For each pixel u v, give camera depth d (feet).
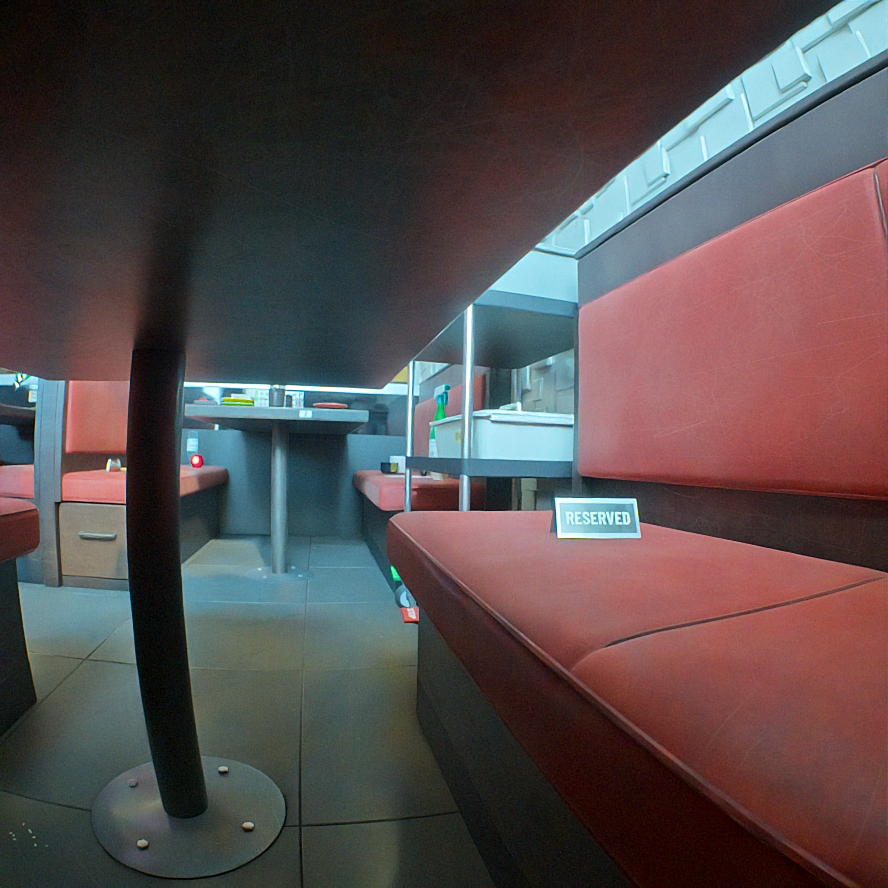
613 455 3.011
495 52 0.410
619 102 0.471
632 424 2.802
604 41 0.376
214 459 10.229
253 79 0.436
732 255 1.987
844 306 1.431
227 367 2.342
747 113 2.685
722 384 2.089
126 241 0.826
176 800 1.817
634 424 2.782
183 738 1.873
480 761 1.951
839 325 1.462
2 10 0.212
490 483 6.583
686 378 2.340
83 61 0.337
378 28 0.376
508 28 0.373
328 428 8.340
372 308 1.376
